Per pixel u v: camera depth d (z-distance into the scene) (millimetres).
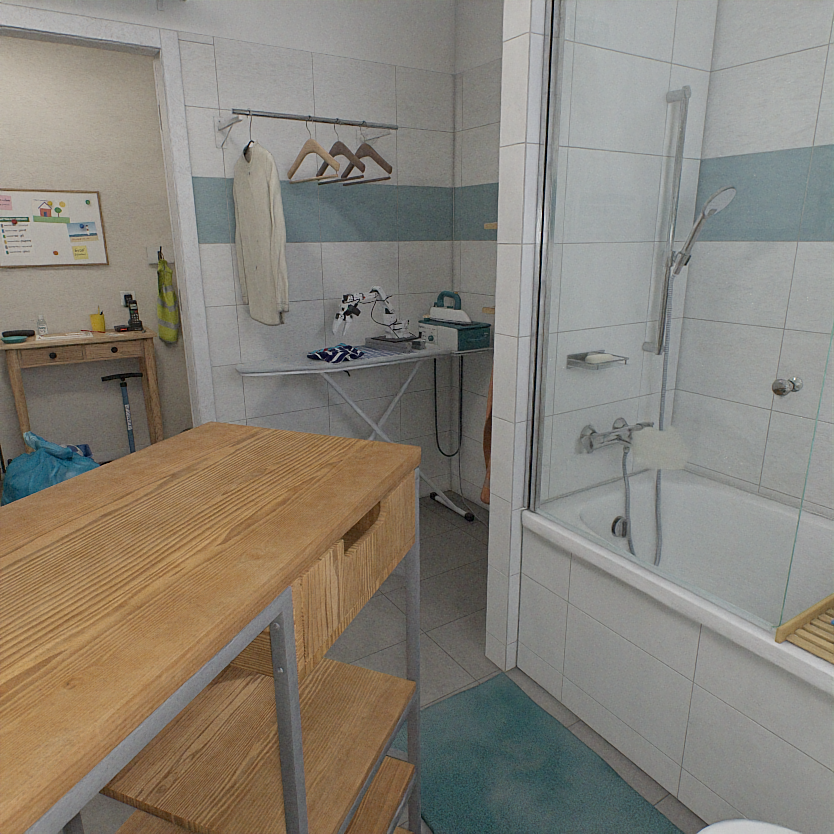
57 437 3787
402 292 3022
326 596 871
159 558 780
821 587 1787
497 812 1521
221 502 944
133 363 3925
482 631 2233
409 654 1290
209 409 2626
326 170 2677
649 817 1496
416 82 2810
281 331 2733
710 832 986
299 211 2654
